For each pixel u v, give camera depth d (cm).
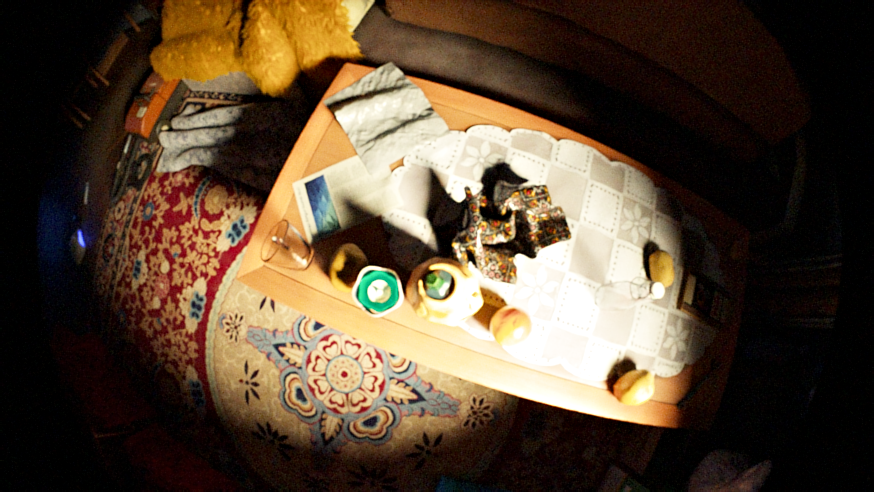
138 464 58.9
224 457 95.7
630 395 51.9
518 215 63.9
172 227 115.6
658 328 60.4
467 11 75.3
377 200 65.5
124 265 111.3
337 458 98.7
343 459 98.8
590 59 75.2
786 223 77.3
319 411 102.5
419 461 99.4
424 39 90.6
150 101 105.7
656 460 80.5
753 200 82.7
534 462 99.2
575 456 99.4
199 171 121.1
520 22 72.4
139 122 104.7
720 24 42.5
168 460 73.5
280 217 64.8
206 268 112.2
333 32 73.8
